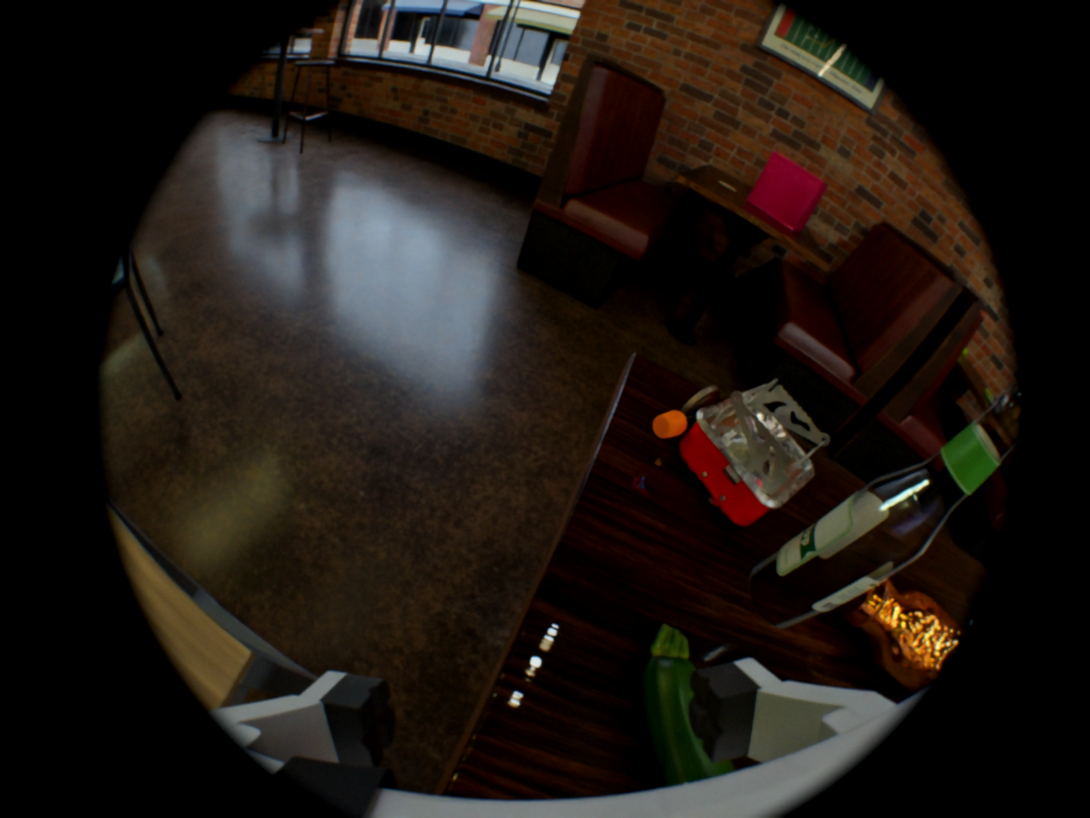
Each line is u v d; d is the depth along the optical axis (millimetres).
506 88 2449
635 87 1605
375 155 2697
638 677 207
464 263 1896
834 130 1761
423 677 749
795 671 231
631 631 227
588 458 331
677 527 291
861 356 1486
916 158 1561
